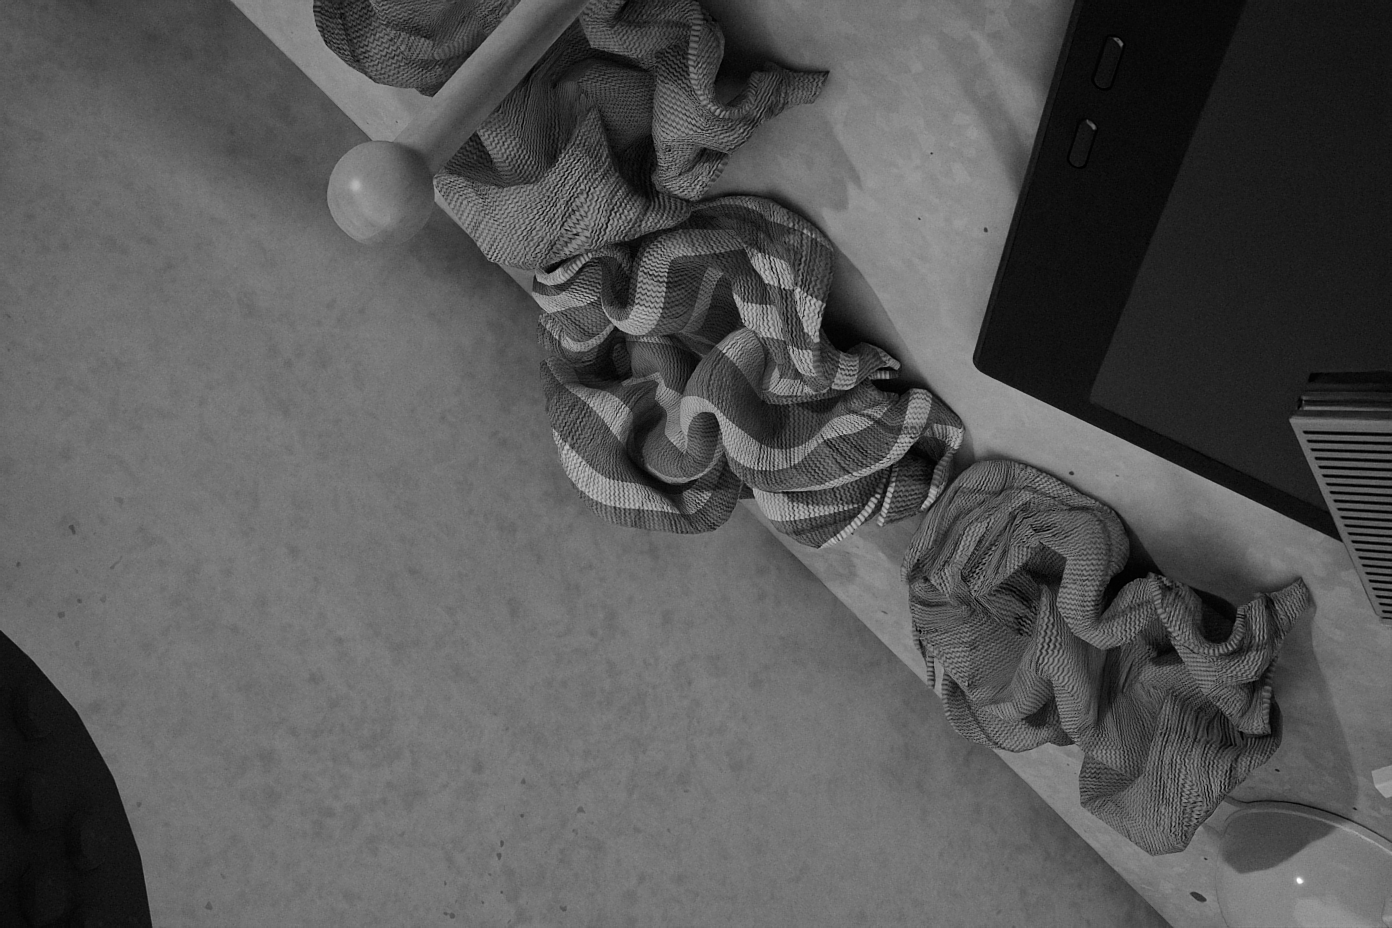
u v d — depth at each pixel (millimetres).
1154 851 377
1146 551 363
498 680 407
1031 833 489
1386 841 398
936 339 345
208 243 387
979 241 316
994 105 289
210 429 380
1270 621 348
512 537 416
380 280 408
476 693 404
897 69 294
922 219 320
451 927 391
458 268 420
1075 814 473
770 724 447
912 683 475
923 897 465
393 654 394
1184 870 464
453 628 403
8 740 86
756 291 344
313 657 384
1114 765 380
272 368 390
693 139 304
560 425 388
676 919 422
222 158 392
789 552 460
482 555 411
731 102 299
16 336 361
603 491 387
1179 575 363
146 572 367
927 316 341
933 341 346
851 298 349
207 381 381
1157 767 368
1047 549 376
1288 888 399
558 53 326
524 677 411
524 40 213
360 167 197
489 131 321
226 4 399
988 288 325
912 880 464
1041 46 274
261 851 370
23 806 86
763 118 309
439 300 416
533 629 415
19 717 87
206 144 391
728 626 445
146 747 361
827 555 435
